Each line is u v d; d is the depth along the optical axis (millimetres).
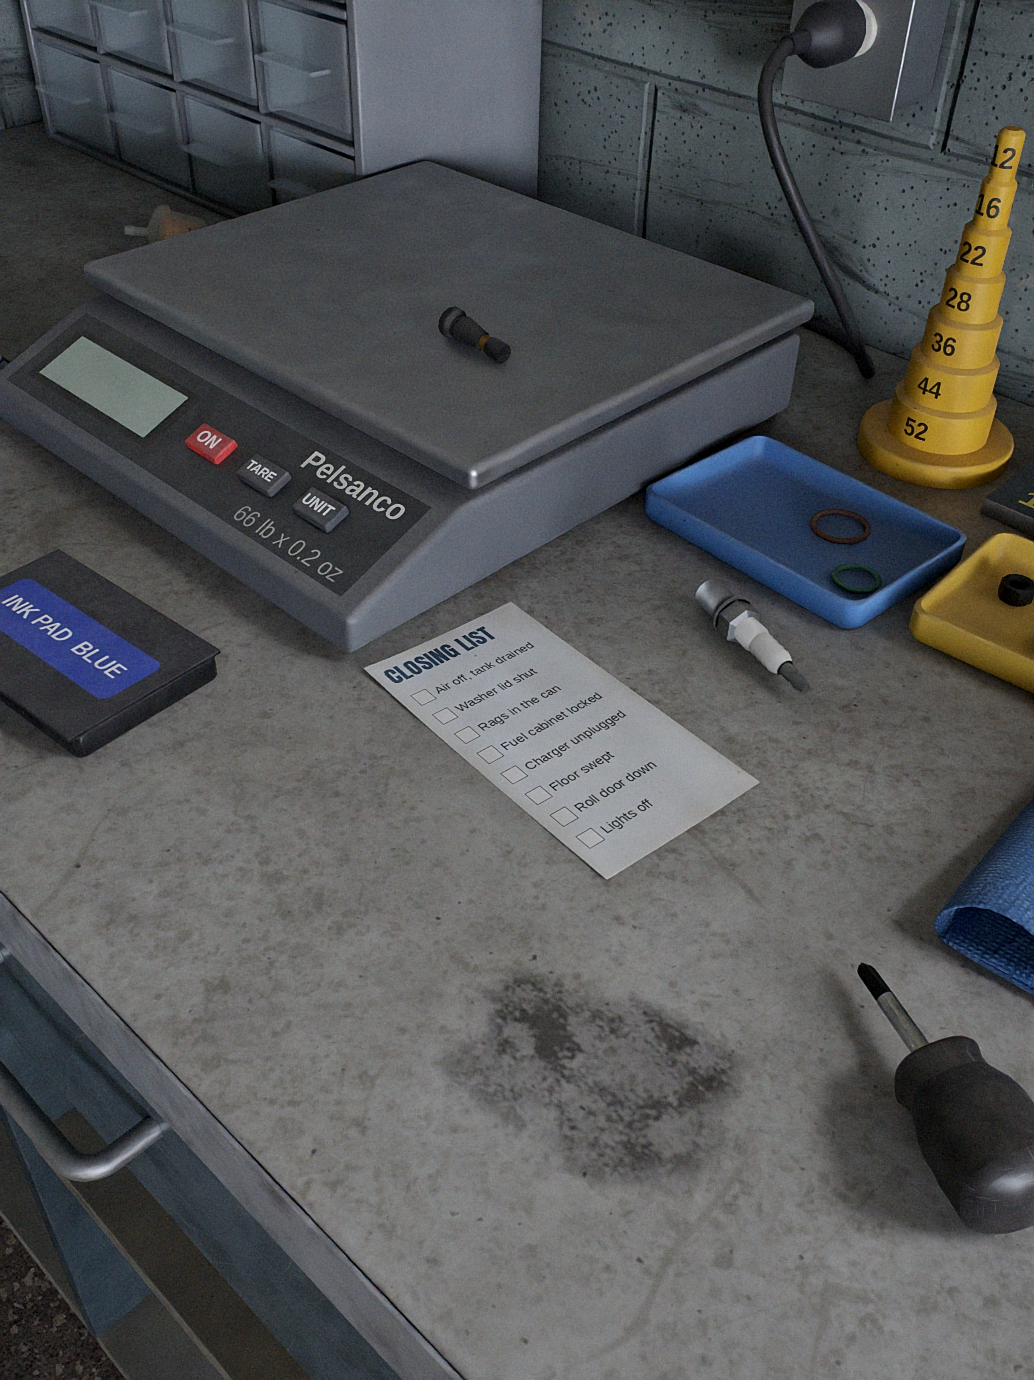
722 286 695
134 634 545
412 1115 392
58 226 925
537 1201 372
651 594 599
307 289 680
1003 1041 417
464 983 430
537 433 569
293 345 630
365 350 627
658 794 499
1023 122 684
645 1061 408
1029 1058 412
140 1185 908
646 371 617
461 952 440
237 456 608
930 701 545
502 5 835
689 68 809
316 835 479
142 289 676
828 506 655
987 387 665
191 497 600
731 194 829
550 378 609
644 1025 419
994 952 437
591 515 628
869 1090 402
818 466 663
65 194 973
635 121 855
